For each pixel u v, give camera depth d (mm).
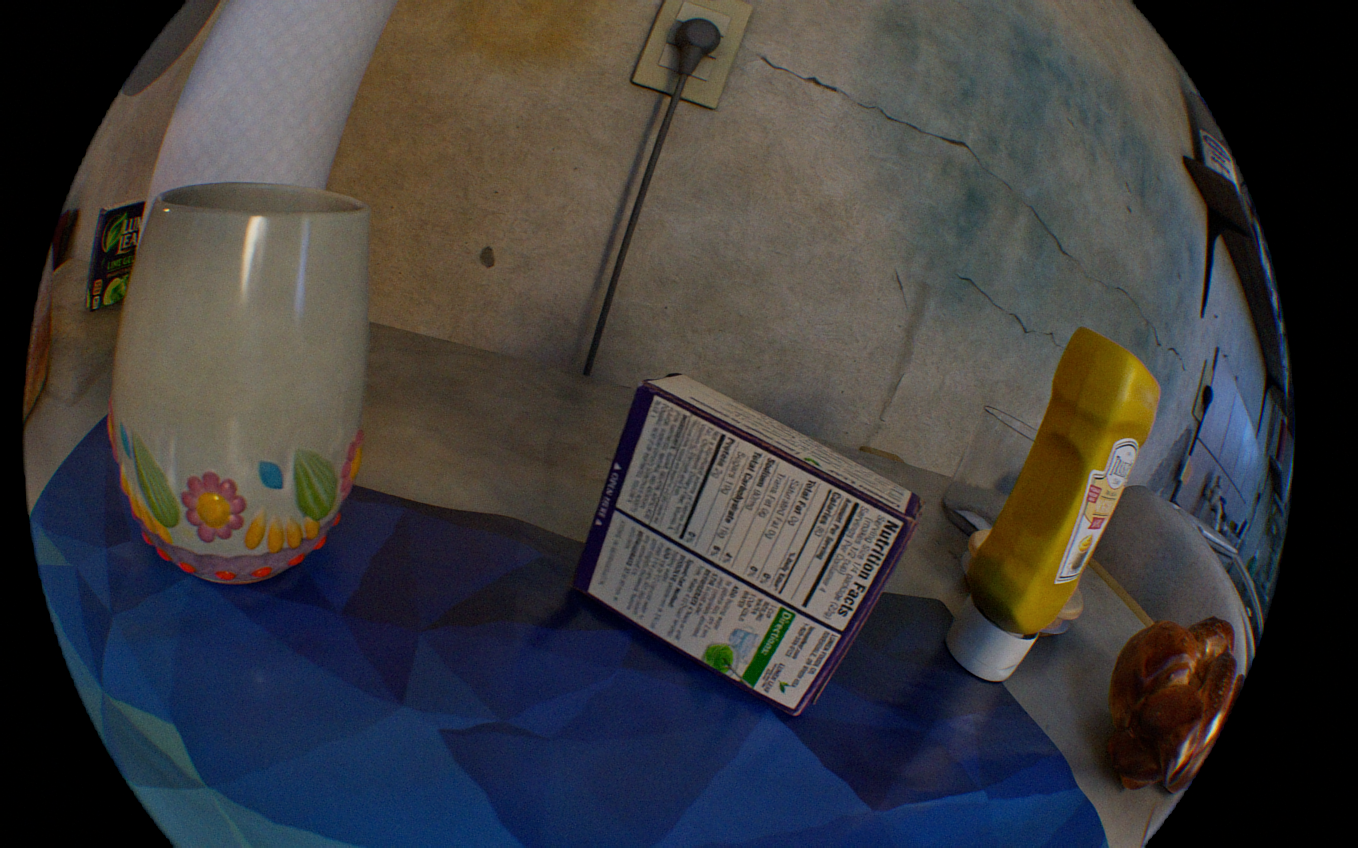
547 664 157
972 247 556
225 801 70
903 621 245
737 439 164
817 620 160
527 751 123
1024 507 197
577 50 435
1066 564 189
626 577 187
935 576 301
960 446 650
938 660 221
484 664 146
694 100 462
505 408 323
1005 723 184
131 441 94
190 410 97
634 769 133
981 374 617
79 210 316
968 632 220
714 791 134
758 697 176
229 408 103
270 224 99
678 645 182
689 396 177
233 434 106
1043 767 157
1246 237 440
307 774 93
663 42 436
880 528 149
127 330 89
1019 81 482
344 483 147
